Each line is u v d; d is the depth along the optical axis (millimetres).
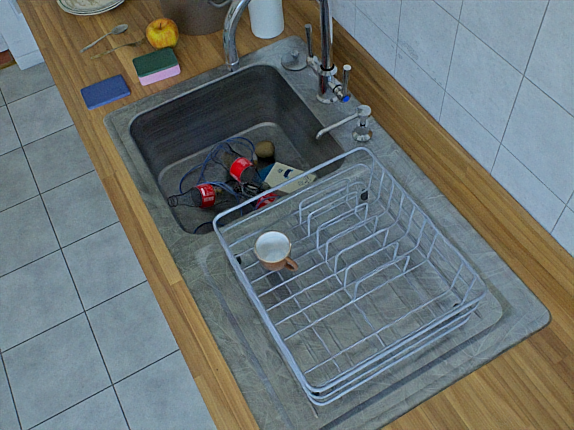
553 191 916
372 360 816
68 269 2146
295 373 907
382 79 1218
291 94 1315
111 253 2171
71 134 2534
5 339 2006
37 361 1951
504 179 1019
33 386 1903
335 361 916
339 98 1185
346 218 1093
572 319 944
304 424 887
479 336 940
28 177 2413
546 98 838
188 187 1388
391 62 1189
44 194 2356
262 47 1379
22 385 1908
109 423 1816
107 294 2074
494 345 927
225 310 999
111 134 1251
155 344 1953
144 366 1912
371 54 1250
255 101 1426
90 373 1913
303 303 1001
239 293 1022
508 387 891
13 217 2302
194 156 1442
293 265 964
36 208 2318
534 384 891
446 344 941
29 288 2113
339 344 952
